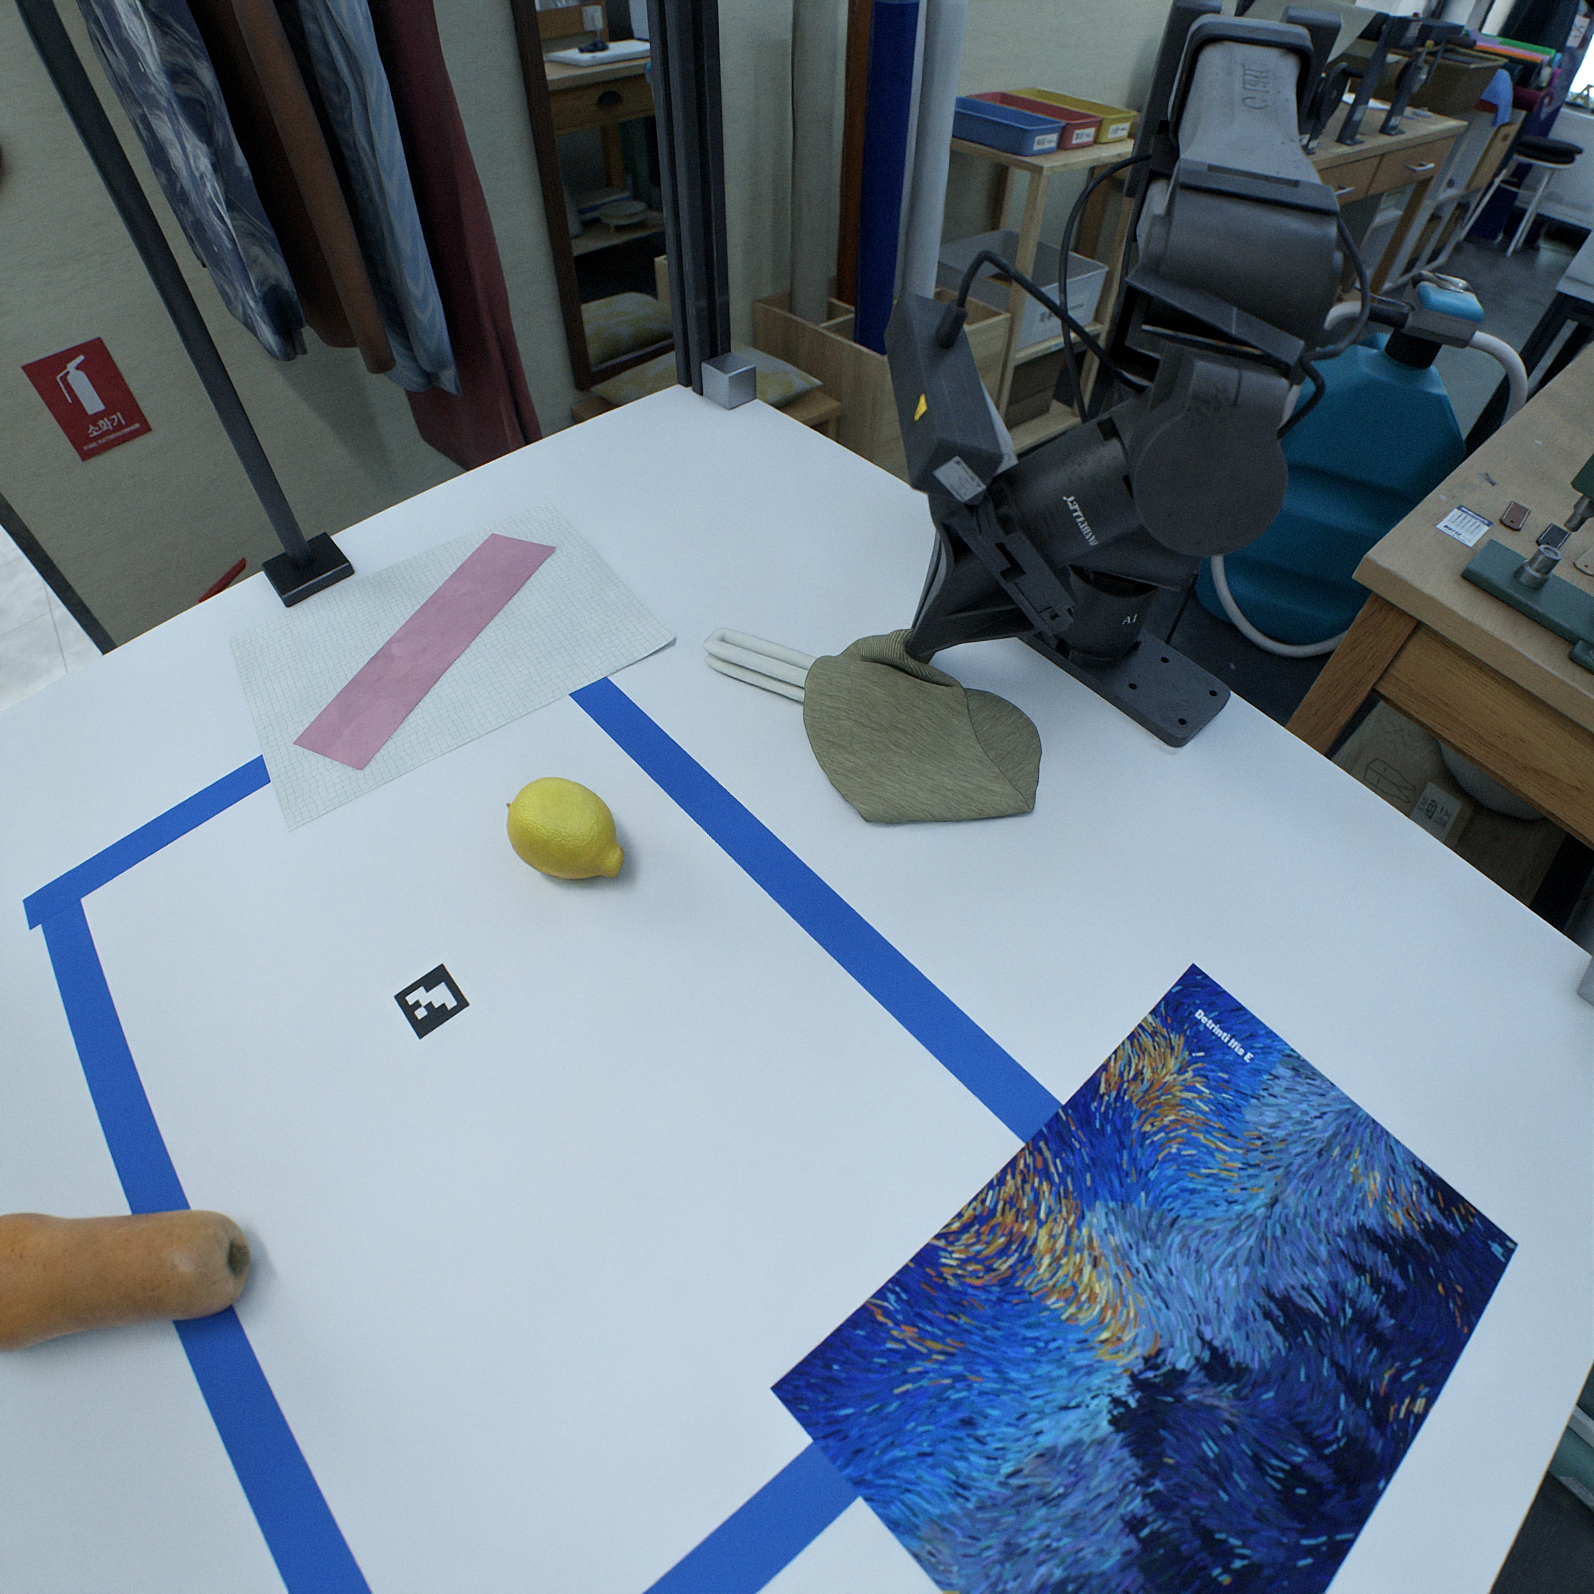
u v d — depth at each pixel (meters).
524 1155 0.373
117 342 1.071
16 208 0.900
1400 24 1.755
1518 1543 0.888
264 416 1.292
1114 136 1.661
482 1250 0.347
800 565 0.618
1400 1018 0.407
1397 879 0.458
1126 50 1.961
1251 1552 0.275
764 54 1.413
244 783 0.500
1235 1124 0.377
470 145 1.218
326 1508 0.284
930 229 1.548
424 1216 0.355
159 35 0.588
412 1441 0.300
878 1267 0.345
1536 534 0.848
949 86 1.333
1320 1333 0.321
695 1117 0.385
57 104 0.864
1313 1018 0.409
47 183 0.905
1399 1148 0.366
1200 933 0.439
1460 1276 0.330
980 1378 0.317
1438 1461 0.289
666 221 0.659
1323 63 0.375
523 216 1.357
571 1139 0.378
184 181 0.800
